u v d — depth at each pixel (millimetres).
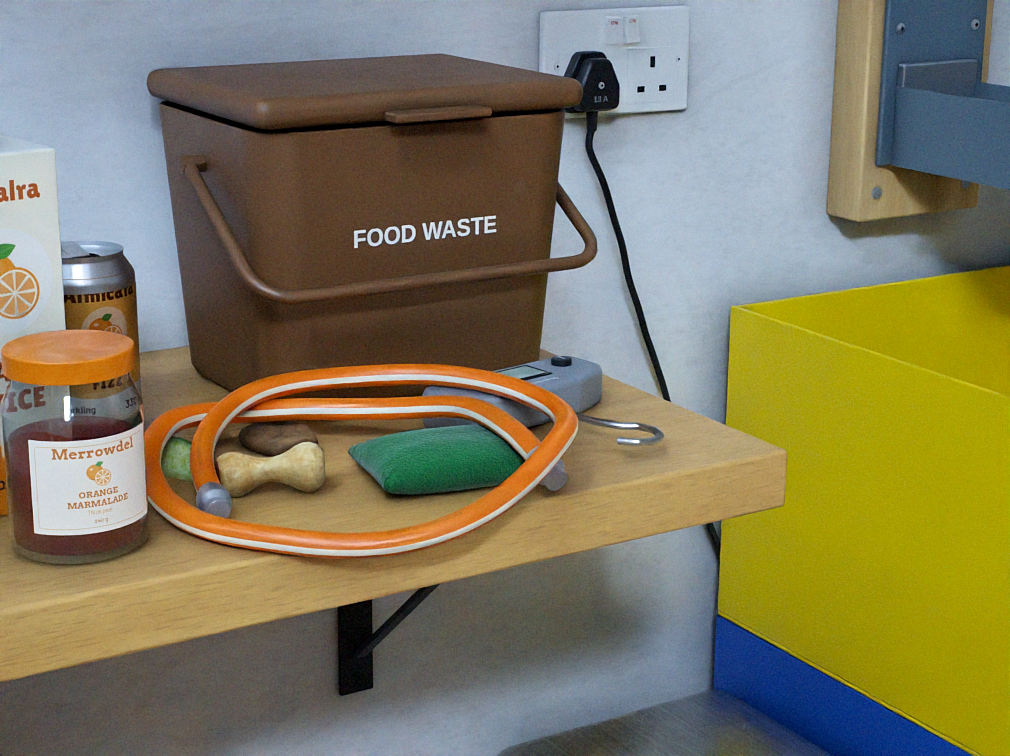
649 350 1576
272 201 1141
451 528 969
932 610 1447
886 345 1718
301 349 1176
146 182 1320
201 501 1000
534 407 1119
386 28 1393
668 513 1101
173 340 1361
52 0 1253
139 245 1329
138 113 1305
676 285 1602
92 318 1124
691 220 1594
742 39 1577
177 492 1054
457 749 1596
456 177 1197
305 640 1485
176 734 1442
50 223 995
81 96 1280
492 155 1207
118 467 941
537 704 1632
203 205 1169
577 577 1621
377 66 1282
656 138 1553
